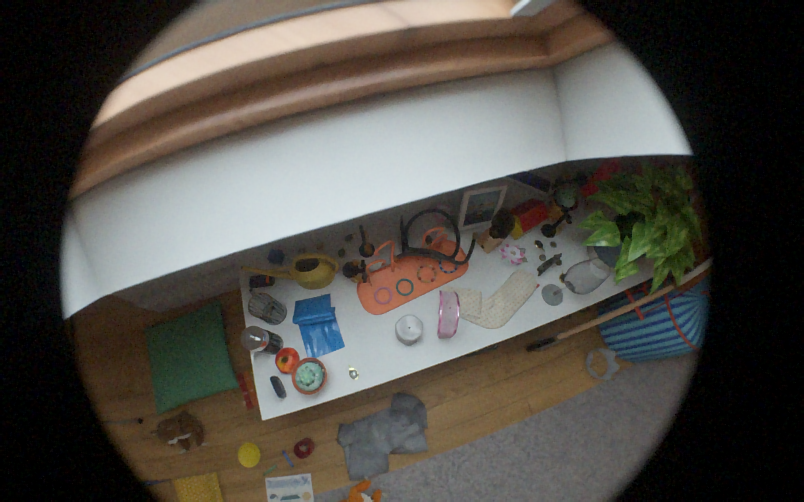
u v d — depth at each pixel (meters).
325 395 0.749
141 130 0.289
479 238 0.883
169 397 1.213
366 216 0.951
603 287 0.850
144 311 1.445
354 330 0.812
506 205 0.962
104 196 0.341
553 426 1.226
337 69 0.314
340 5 0.243
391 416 1.251
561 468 1.155
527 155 0.438
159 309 1.399
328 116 0.374
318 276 0.784
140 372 1.324
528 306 0.832
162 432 1.039
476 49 0.334
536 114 0.424
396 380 1.318
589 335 1.377
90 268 0.359
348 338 0.804
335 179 0.397
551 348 1.359
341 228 0.935
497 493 1.130
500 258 0.890
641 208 0.634
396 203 0.421
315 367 0.685
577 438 1.200
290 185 0.388
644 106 0.289
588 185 0.936
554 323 1.404
